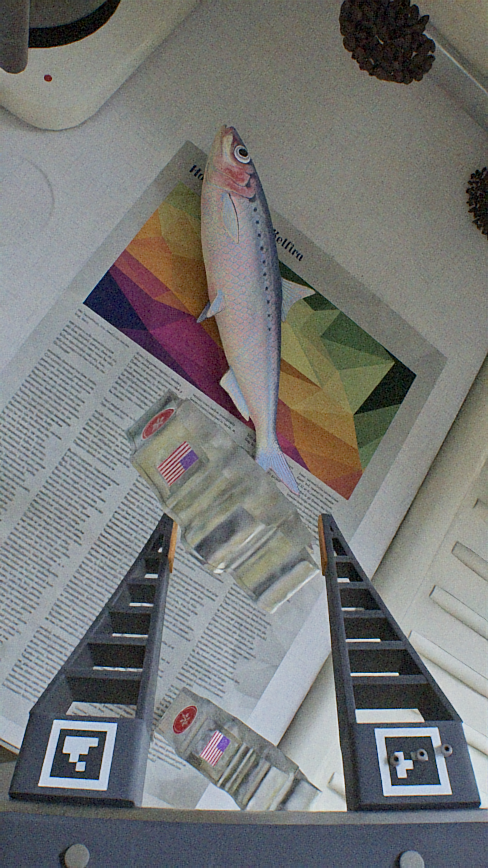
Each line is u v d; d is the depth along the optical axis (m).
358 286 0.434
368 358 0.431
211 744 0.295
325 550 0.217
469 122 0.488
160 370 0.380
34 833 0.131
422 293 0.454
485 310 0.473
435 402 0.449
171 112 0.399
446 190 0.472
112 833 0.132
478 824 0.135
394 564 0.413
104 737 0.155
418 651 0.424
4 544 0.340
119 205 0.381
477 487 0.455
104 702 0.180
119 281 0.376
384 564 0.419
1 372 0.348
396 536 0.427
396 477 0.432
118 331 0.374
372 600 0.199
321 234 0.429
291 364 0.411
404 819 0.143
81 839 0.130
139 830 0.133
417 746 0.154
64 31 0.340
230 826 0.134
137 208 0.384
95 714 0.348
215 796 0.368
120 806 0.146
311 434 0.411
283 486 0.401
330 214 0.433
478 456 0.441
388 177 0.453
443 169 0.473
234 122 0.414
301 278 0.419
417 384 0.444
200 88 0.407
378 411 0.430
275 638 0.390
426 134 0.470
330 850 0.130
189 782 0.363
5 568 0.339
